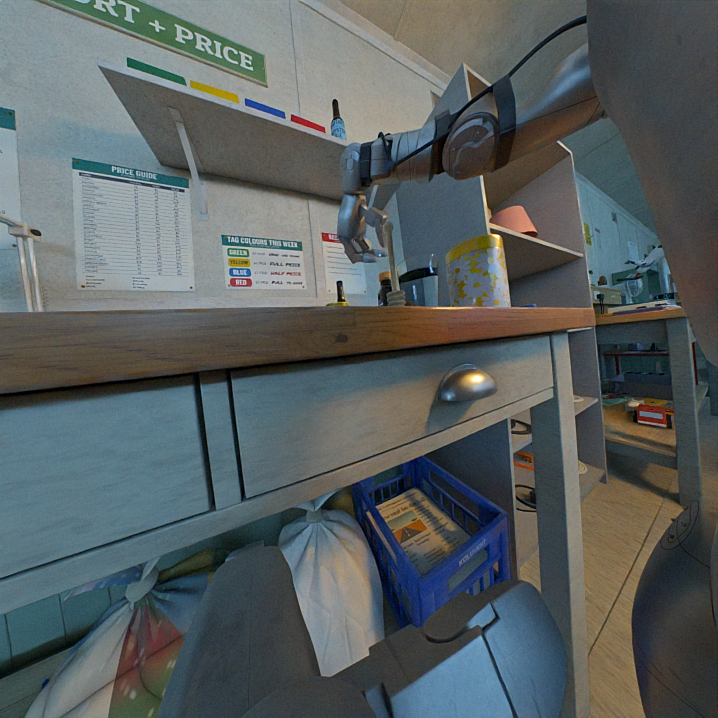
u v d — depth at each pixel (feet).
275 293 2.204
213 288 1.960
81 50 1.594
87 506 0.322
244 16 2.167
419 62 3.215
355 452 0.533
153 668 0.767
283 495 0.460
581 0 2.662
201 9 1.987
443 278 2.291
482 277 0.886
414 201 2.597
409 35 2.919
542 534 1.118
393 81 3.074
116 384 0.347
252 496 0.442
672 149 0.186
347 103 2.694
